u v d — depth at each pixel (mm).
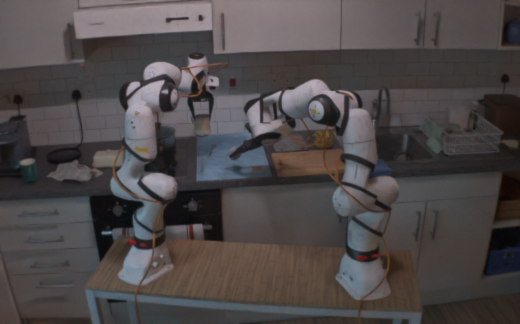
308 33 2496
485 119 2986
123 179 1916
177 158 2689
